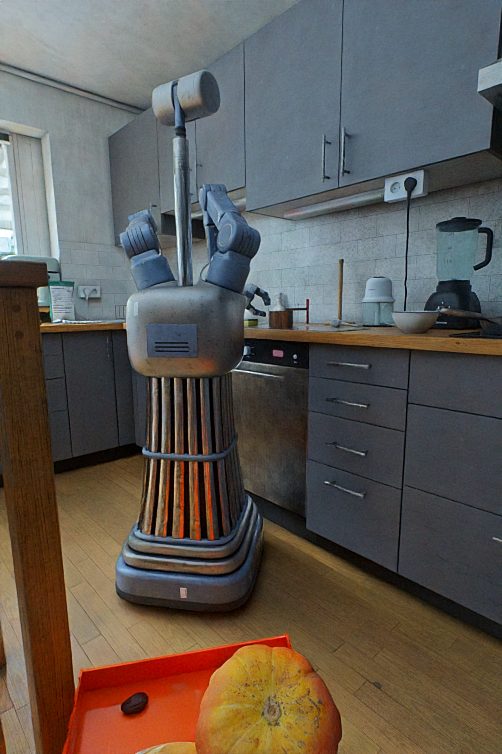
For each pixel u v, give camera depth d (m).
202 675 0.701
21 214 2.868
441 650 1.224
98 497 2.238
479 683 1.116
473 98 1.276
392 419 1.358
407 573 1.387
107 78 2.714
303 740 0.493
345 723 1.013
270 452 1.820
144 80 2.742
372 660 1.192
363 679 1.131
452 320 1.515
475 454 1.179
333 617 1.358
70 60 2.513
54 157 2.807
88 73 2.654
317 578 1.554
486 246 1.475
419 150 1.413
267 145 1.910
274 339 1.656
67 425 2.507
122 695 0.666
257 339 1.804
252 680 0.543
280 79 1.809
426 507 1.308
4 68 2.541
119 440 2.744
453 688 1.102
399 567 1.407
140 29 2.240
